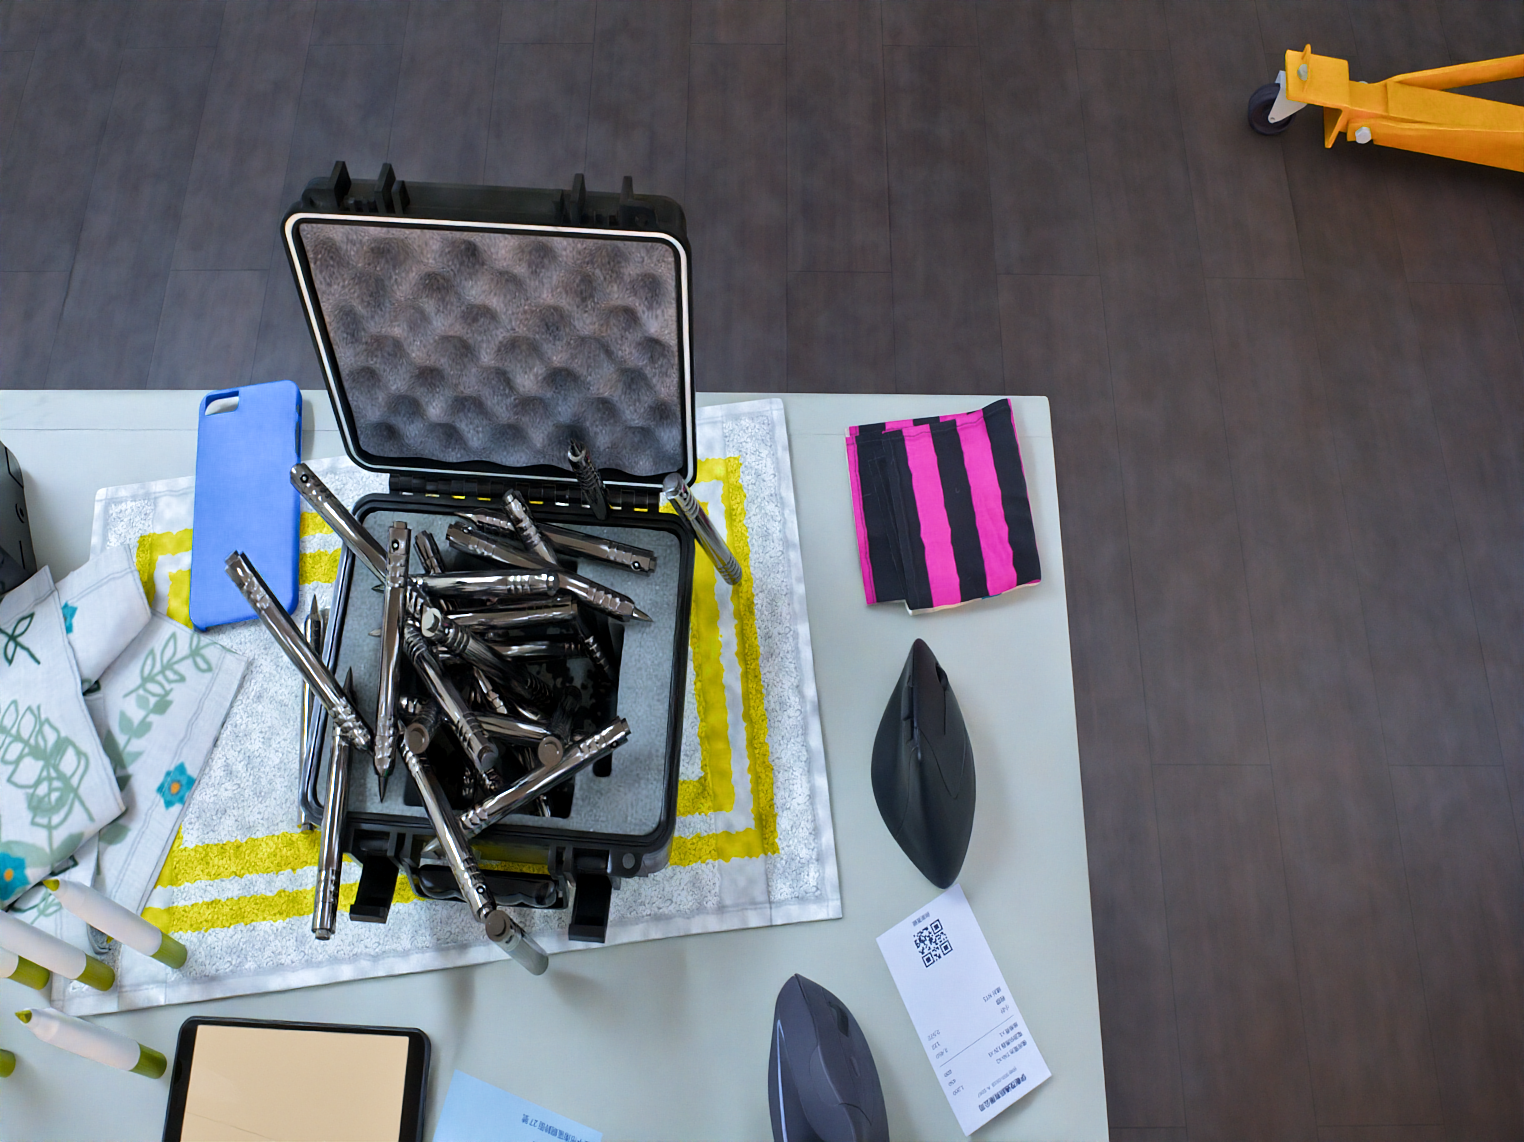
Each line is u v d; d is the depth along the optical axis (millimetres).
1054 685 780
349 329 678
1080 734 1544
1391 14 1946
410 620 709
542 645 731
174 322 1751
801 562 804
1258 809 1511
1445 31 1935
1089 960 723
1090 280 1772
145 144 1860
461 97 1887
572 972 721
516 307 658
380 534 740
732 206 1816
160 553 807
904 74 1900
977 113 1874
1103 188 1827
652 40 1924
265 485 813
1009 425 820
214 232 1804
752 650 784
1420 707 1554
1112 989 1439
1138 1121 1390
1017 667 784
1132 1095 1399
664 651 715
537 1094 698
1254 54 1916
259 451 822
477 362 685
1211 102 1883
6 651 779
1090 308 1756
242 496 811
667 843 679
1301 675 1569
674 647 713
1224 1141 1382
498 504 744
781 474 825
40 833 722
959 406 848
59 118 1879
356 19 1942
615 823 681
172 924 725
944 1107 695
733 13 1942
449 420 718
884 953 724
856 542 814
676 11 1944
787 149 1851
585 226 610
